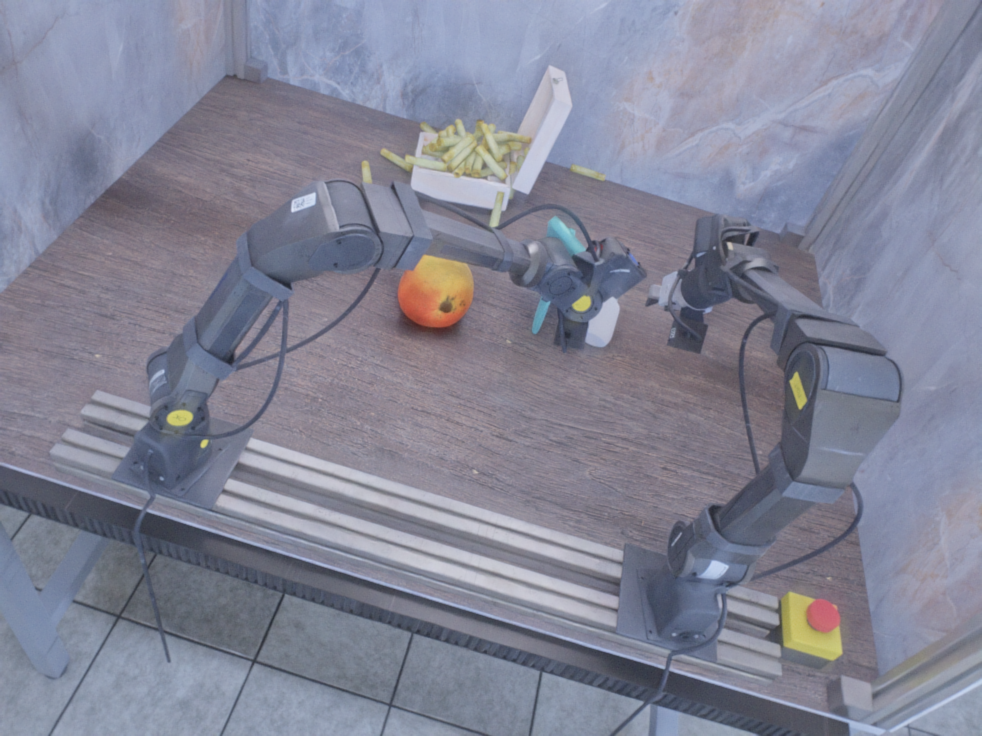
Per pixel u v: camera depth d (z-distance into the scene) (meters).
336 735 1.639
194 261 1.245
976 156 1.135
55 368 1.050
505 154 1.546
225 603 1.780
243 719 1.621
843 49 1.387
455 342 1.245
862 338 0.690
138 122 1.355
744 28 1.399
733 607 0.974
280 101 1.618
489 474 1.084
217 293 0.786
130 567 1.789
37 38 1.028
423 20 1.515
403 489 0.990
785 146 1.539
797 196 1.609
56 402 1.014
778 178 1.590
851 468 0.669
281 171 1.455
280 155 1.488
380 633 1.810
